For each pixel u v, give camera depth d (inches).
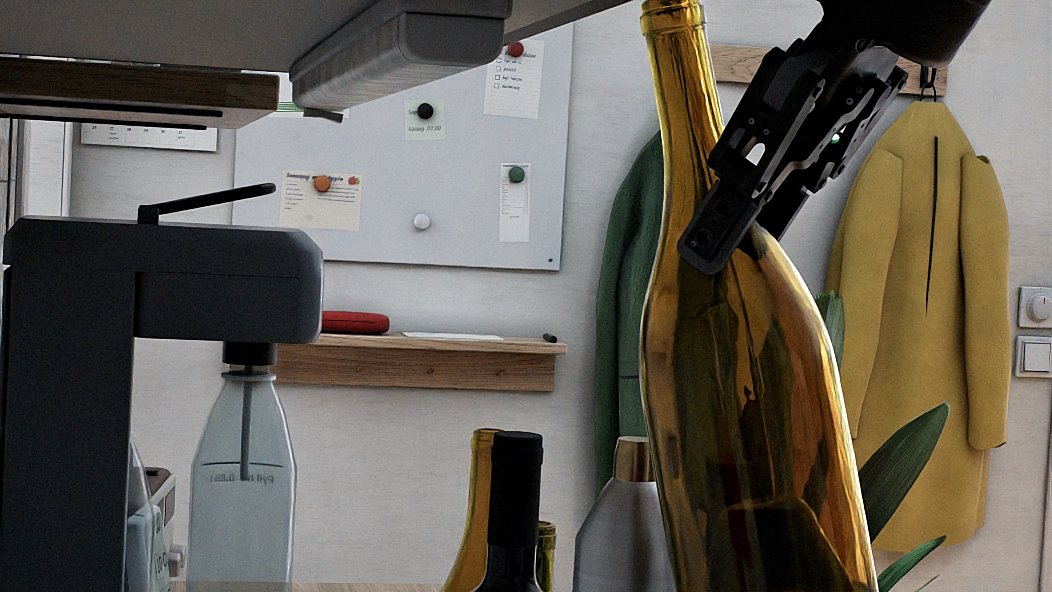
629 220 136.26
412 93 133.52
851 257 137.49
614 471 37.86
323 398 134.14
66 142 124.75
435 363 135.00
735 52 138.04
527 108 135.28
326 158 132.58
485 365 135.76
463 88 134.24
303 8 33.11
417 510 136.09
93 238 53.34
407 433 135.56
